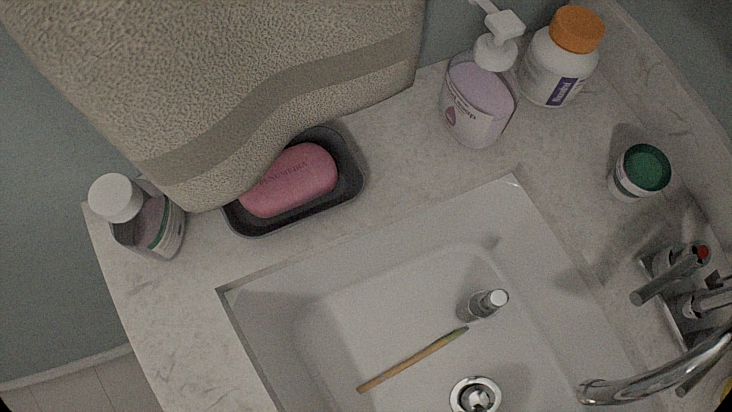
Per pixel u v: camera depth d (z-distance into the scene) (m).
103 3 0.168
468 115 0.419
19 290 0.570
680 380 0.238
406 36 0.305
